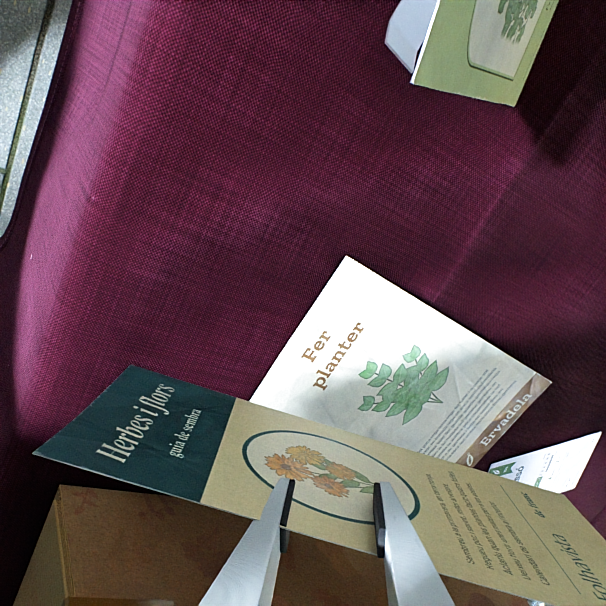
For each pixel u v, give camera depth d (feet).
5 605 1.182
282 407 1.120
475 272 1.099
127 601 0.895
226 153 0.798
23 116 2.722
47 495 1.048
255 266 0.920
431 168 0.929
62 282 0.856
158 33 0.697
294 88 0.779
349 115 0.828
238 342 0.997
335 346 1.075
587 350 1.381
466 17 0.608
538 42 0.844
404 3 0.580
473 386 1.276
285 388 1.095
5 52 2.550
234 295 0.938
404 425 1.274
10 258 1.363
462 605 1.331
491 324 1.203
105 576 0.917
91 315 0.869
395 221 0.965
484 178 0.977
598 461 1.742
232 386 1.051
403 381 1.192
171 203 0.812
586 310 1.288
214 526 1.145
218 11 0.694
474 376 1.257
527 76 0.893
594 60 0.918
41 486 1.031
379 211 0.942
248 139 0.797
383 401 1.207
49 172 1.129
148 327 0.917
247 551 0.489
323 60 0.771
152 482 0.550
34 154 1.279
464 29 0.618
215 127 0.772
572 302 1.254
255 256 0.909
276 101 0.780
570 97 0.943
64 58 1.162
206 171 0.803
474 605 1.355
